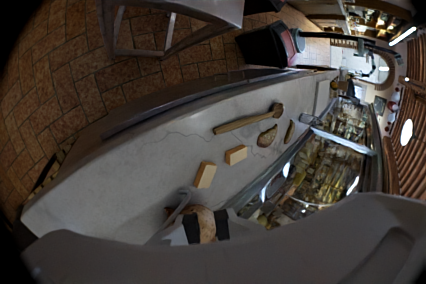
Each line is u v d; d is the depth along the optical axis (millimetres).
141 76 782
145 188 187
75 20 260
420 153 849
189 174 236
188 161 225
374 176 325
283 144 462
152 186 194
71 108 516
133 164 163
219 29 336
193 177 245
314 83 503
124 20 511
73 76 452
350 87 1382
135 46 660
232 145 283
